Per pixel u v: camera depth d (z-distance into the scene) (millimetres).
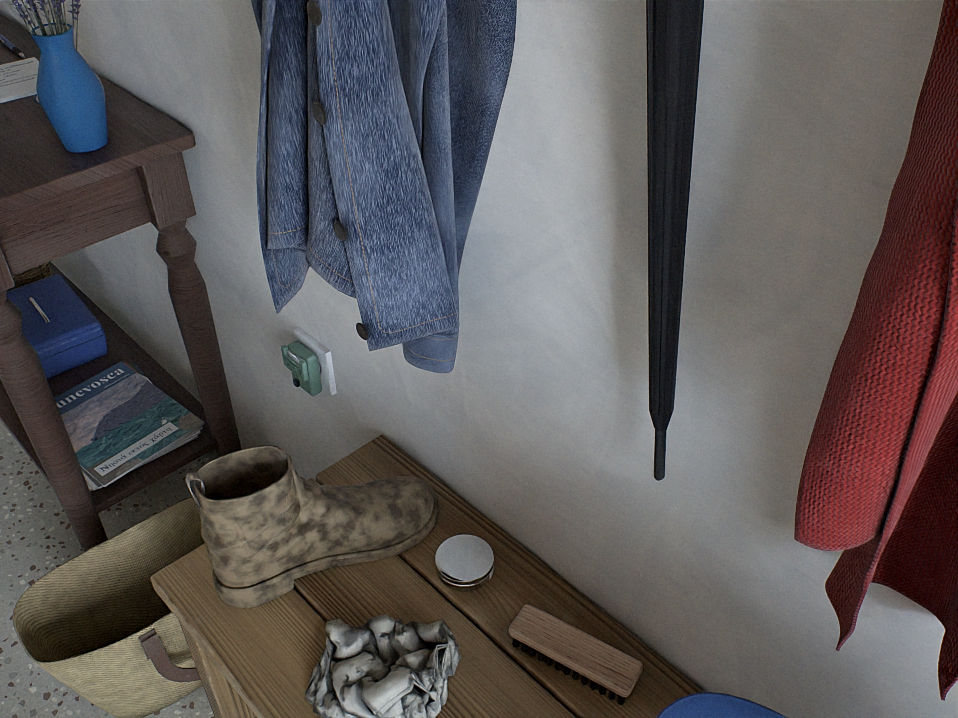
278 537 1032
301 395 1484
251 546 1012
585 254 819
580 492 1000
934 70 448
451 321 855
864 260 614
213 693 1222
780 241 657
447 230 832
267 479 1061
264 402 1633
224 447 1677
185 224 1401
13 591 1649
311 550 1077
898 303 472
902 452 520
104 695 1337
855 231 609
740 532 832
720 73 632
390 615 1061
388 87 715
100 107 1230
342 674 962
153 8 1249
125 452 1615
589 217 794
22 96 1403
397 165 748
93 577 1424
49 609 1379
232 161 1281
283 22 726
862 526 563
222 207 1380
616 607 1052
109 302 2118
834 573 706
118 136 1293
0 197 1157
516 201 858
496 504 1156
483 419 1085
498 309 959
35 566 1693
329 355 1323
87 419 1684
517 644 1023
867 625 765
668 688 985
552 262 858
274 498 989
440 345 896
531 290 902
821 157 603
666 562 939
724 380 761
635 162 726
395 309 827
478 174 866
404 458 1261
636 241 764
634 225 758
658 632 1009
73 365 1826
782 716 608
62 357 1797
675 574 936
